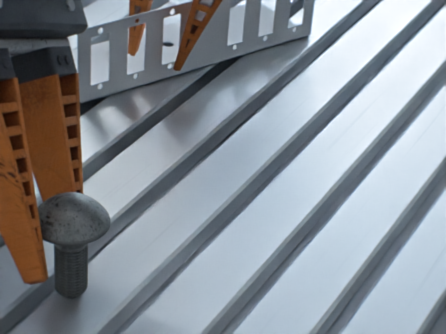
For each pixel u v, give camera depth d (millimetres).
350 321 480
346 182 581
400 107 639
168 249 514
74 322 468
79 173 490
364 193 563
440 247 529
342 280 503
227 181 564
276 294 492
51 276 496
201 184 560
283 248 524
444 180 600
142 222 530
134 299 488
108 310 476
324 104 636
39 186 487
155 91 636
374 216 547
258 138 601
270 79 657
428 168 587
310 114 626
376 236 533
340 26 730
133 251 511
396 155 595
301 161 584
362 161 595
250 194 573
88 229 454
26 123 485
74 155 492
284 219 540
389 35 716
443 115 634
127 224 549
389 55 713
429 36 719
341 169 580
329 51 692
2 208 444
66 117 495
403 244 532
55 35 499
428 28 729
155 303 482
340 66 676
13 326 482
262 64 672
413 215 571
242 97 637
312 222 551
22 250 448
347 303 507
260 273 506
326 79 661
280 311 483
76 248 464
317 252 520
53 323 467
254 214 542
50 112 481
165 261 507
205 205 545
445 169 602
